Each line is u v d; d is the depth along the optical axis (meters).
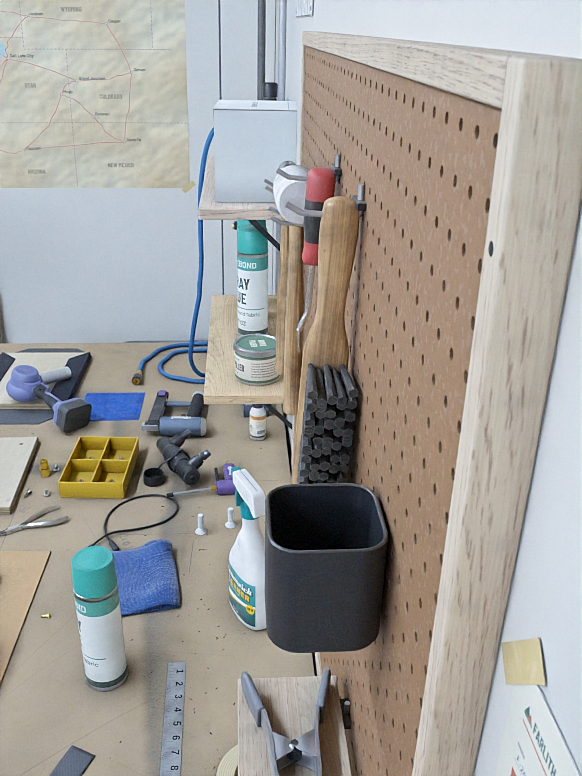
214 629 1.292
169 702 1.148
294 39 1.654
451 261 0.359
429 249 0.400
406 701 0.463
